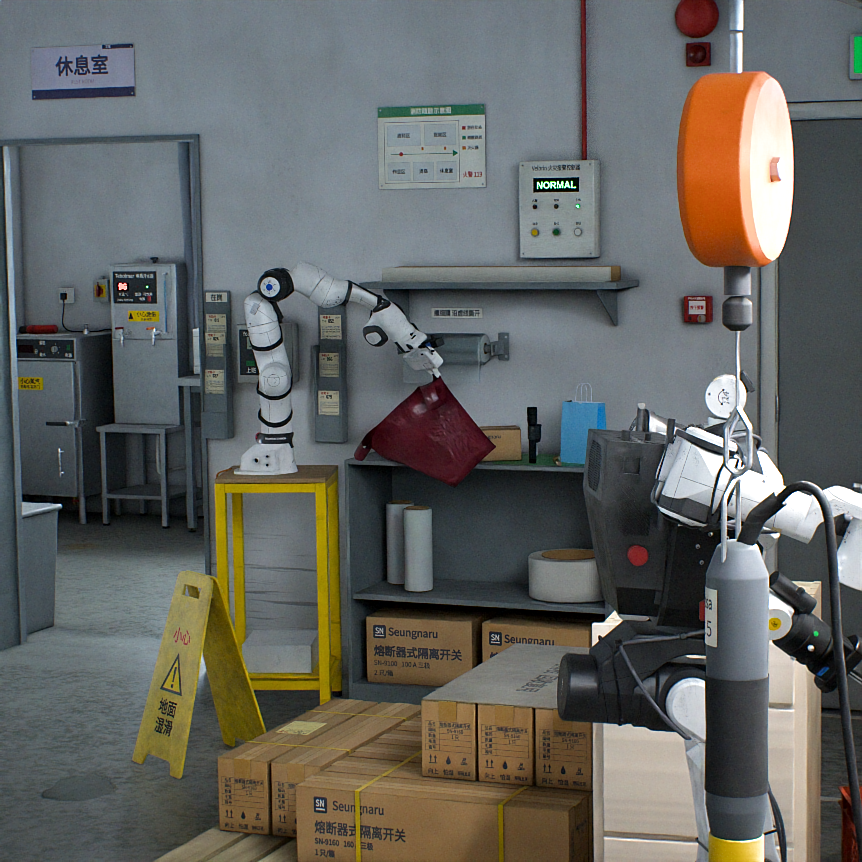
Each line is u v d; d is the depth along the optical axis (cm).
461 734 548.4
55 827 630.4
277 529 828.3
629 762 467.0
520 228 770.9
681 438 318.8
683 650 359.3
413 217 793.6
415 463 754.2
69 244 1267.1
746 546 127.6
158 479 1260.7
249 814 575.1
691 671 360.6
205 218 826.3
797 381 751.4
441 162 786.8
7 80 853.2
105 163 1252.4
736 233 122.3
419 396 757.3
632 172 760.3
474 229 785.1
